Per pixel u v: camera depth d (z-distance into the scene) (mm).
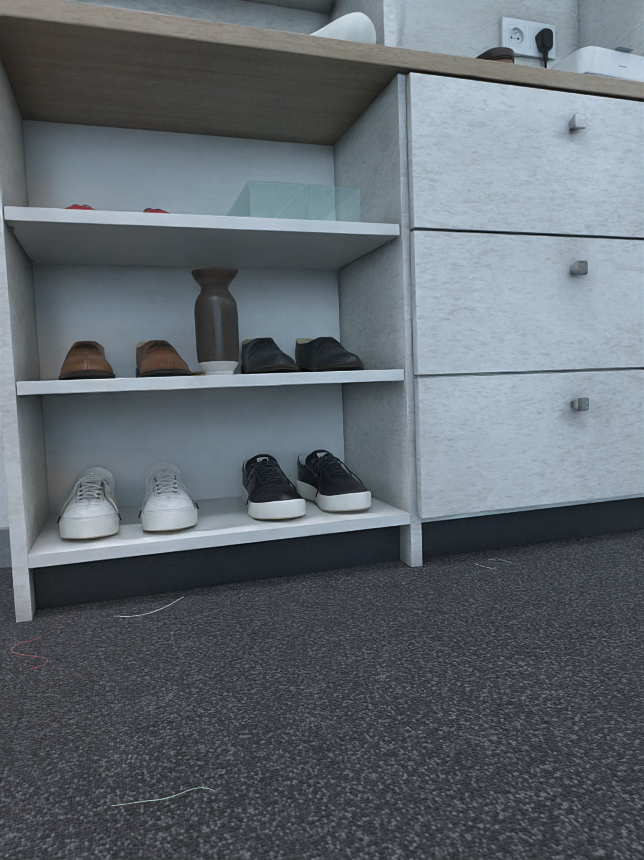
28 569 947
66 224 954
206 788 536
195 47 978
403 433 1146
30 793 539
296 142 1379
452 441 1134
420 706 657
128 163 1276
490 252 1137
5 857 465
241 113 1221
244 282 1362
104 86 1092
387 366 1196
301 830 482
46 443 1257
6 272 914
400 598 985
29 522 985
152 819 500
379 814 496
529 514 1277
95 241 1069
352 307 1352
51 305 1246
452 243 1112
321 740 602
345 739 602
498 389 1158
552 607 922
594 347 1220
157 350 1108
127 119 1229
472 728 612
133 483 1313
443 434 1128
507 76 1127
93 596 1022
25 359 1052
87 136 1249
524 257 1160
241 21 1330
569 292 1195
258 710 662
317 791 527
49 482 1262
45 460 1247
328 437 1442
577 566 1114
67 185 1243
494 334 1149
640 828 470
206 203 1328
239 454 1380
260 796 523
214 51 992
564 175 1177
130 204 1281
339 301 1426
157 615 952
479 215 1126
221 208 1339
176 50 985
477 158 1119
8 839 484
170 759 580
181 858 458
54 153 1232
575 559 1156
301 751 585
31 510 1015
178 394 1332
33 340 1174
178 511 1039
